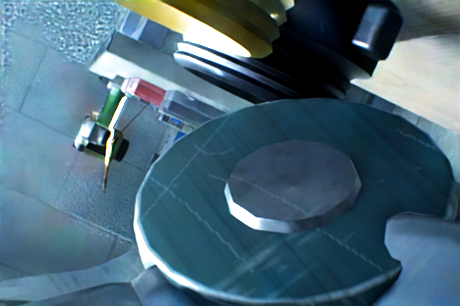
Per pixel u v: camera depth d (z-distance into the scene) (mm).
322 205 51
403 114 2050
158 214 53
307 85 422
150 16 312
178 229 52
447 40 455
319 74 425
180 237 52
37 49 3726
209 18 258
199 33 308
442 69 530
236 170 54
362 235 50
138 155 3786
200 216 53
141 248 53
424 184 52
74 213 3769
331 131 56
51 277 54
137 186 3791
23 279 54
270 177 54
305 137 56
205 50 426
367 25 417
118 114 3076
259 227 51
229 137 57
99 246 3784
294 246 50
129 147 3781
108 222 3784
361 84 731
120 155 3398
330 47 417
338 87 434
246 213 52
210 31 307
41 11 3721
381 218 51
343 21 418
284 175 54
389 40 420
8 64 3717
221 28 262
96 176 3772
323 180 53
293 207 52
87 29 3743
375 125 56
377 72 641
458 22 412
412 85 628
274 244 51
